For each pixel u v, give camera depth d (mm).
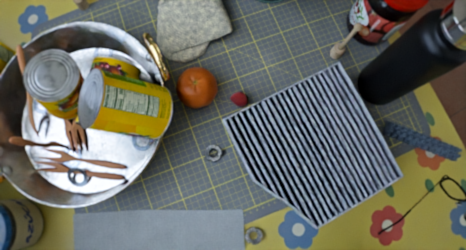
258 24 558
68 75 421
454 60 336
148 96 412
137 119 402
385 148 465
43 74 411
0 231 378
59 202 443
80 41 520
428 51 344
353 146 463
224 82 534
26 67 407
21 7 555
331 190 449
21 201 455
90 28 496
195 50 535
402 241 493
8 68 465
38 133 504
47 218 481
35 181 470
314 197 446
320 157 459
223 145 513
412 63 378
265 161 455
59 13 554
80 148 495
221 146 513
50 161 484
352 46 556
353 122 470
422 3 417
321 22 563
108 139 506
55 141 470
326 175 462
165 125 433
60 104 426
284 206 497
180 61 532
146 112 408
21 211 429
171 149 509
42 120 508
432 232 497
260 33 555
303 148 475
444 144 513
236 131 462
